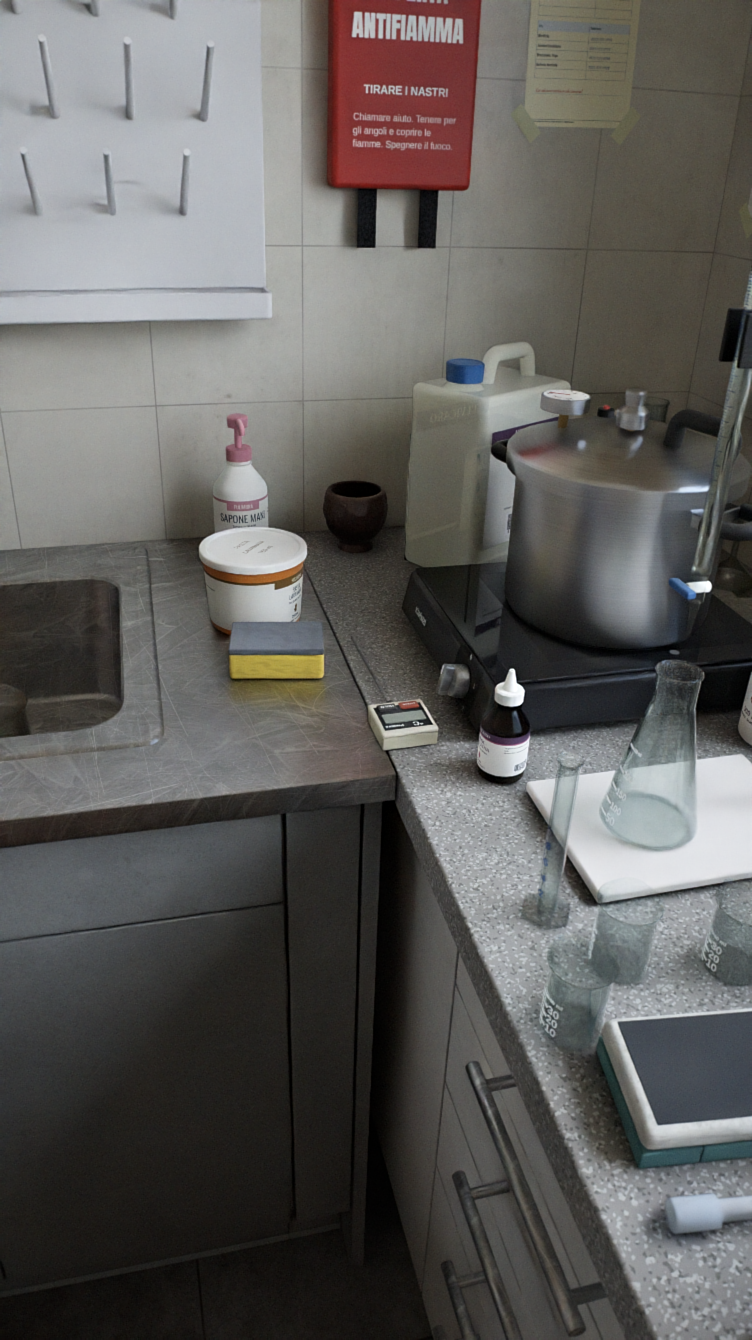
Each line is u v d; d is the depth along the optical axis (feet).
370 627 3.678
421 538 4.114
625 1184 1.713
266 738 2.978
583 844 2.497
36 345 3.883
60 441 4.095
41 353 3.903
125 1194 3.718
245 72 3.541
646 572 2.953
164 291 3.880
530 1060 1.952
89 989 3.136
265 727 3.034
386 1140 4.266
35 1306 4.187
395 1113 4.007
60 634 4.085
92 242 3.703
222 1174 3.800
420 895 3.237
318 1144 3.851
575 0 3.718
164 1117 3.543
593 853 2.466
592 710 3.015
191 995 3.261
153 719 3.031
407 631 3.657
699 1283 1.556
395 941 3.690
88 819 2.649
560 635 3.148
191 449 4.251
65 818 2.629
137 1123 3.523
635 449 2.928
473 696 3.022
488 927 2.285
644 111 3.997
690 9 3.836
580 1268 2.108
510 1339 2.216
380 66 3.565
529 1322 2.497
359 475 4.504
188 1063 3.426
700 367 4.585
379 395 4.338
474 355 4.352
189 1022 3.323
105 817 2.659
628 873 2.401
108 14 3.345
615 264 4.298
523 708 2.944
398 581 4.069
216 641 3.539
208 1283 4.314
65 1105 3.384
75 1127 3.454
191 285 3.870
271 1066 3.542
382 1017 4.086
